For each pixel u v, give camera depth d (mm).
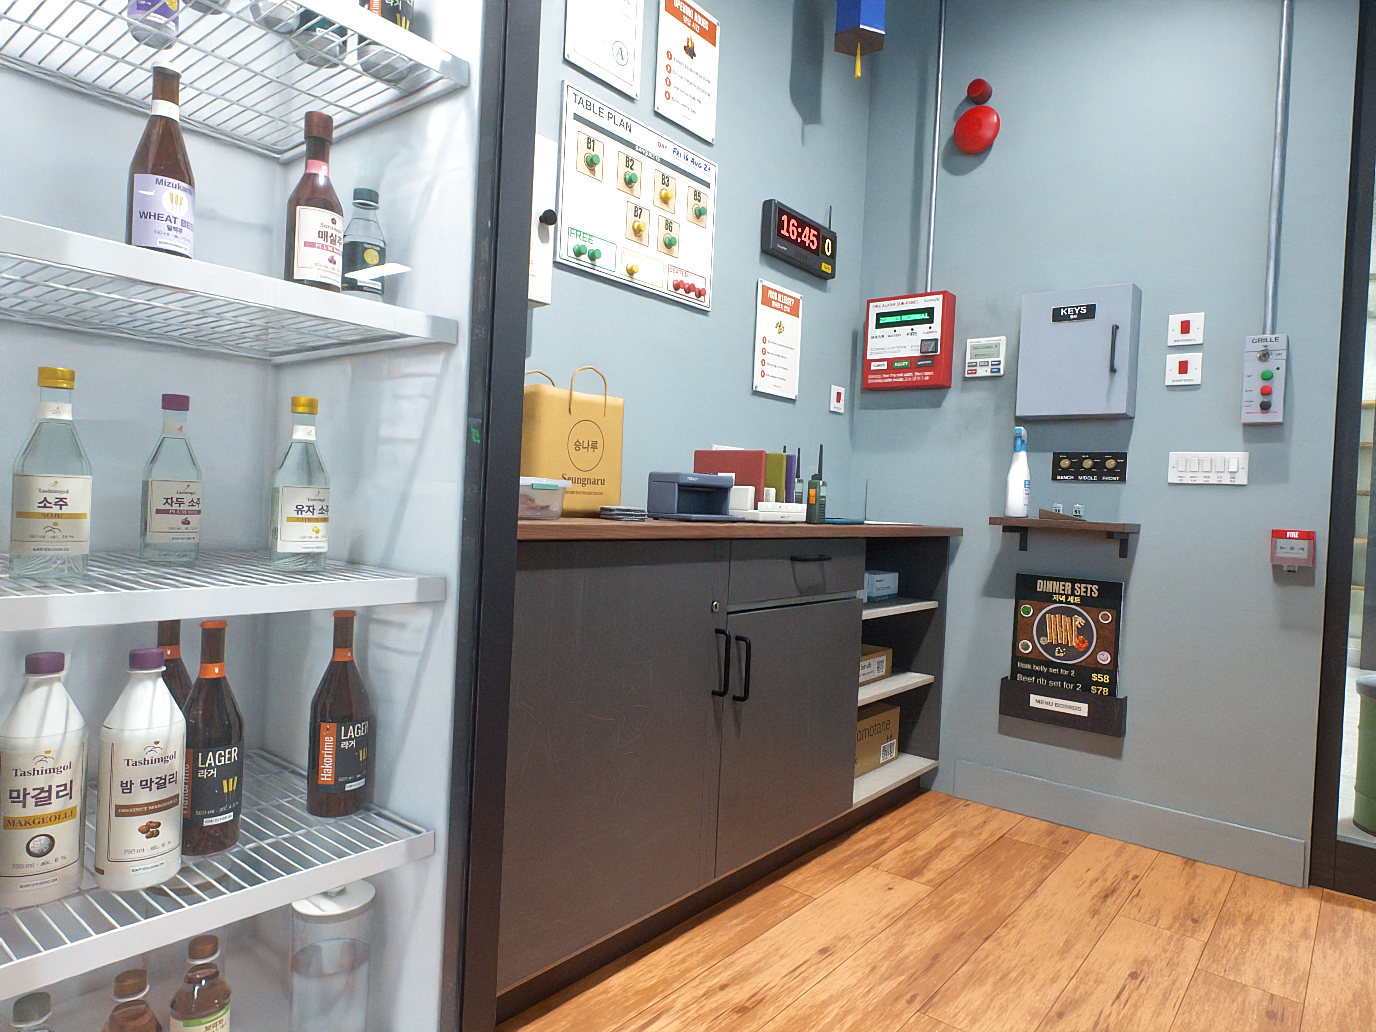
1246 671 2249
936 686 2743
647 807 1619
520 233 1038
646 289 2118
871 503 2942
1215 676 2293
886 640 2856
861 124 2941
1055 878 2147
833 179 2813
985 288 2707
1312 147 2182
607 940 1650
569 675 1447
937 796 2721
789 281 2637
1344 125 2142
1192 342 2335
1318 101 2177
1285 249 2214
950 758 2748
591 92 1962
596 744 1505
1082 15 2540
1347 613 2147
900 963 1709
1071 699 2469
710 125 2283
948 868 2176
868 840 2334
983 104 2723
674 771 1678
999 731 2652
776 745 1962
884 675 2657
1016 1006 1579
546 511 1471
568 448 1682
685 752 1702
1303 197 2192
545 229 1769
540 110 1849
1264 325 2213
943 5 2743
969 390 2733
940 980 1655
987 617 2682
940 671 2736
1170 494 2369
